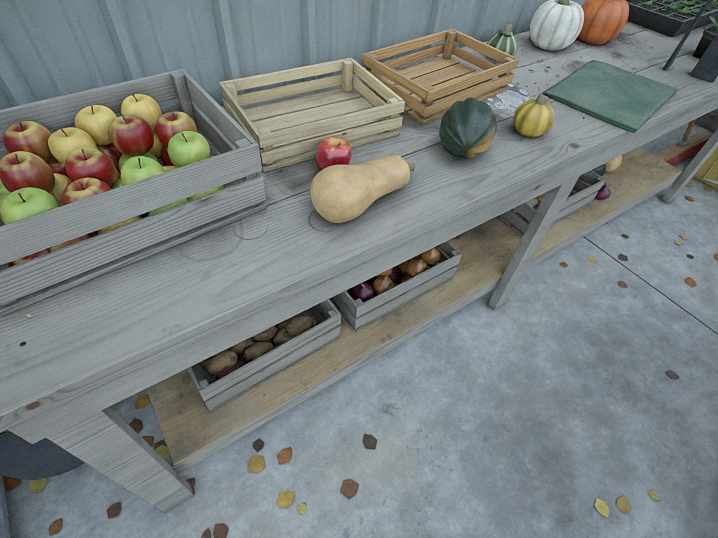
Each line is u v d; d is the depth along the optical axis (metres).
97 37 0.858
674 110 1.200
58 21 0.807
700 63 1.321
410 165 0.879
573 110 1.156
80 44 0.848
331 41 1.157
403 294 1.432
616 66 1.369
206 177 0.686
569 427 1.442
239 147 0.701
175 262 0.719
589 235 2.094
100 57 0.883
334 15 1.111
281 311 0.774
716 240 2.122
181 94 0.878
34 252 0.593
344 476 1.300
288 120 1.017
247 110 1.037
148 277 0.694
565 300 1.811
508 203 1.023
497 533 1.222
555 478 1.330
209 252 0.738
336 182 0.728
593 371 1.590
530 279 1.880
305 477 1.292
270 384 1.275
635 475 1.350
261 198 0.790
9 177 0.643
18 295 0.620
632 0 1.654
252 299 0.677
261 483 1.274
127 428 0.846
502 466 1.346
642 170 2.147
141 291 0.675
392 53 1.169
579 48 1.454
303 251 0.752
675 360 1.642
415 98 1.046
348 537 1.195
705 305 1.836
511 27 1.294
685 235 2.134
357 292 1.372
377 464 1.329
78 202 0.588
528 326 1.710
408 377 1.532
